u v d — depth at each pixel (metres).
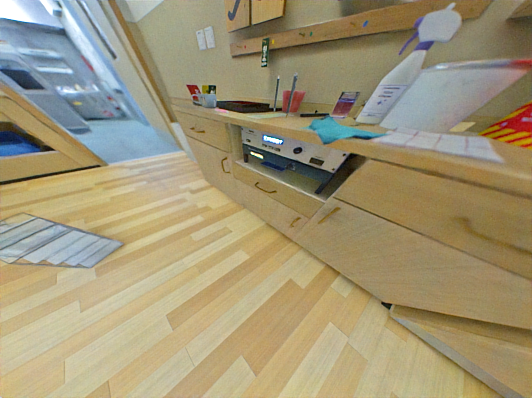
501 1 0.298
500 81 0.276
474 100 0.305
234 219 1.118
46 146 1.499
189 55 0.999
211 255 0.872
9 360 0.522
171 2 0.820
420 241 0.339
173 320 0.624
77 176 1.566
